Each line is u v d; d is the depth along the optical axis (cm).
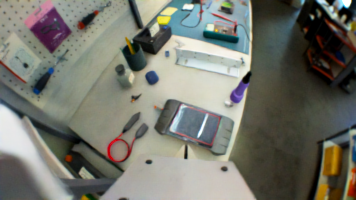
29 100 34.4
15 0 18.4
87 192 22.8
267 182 85.7
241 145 110.5
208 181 8.2
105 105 53.9
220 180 8.2
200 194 6.9
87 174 45.1
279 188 77.8
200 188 7.5
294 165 81.5
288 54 139.6
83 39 45.9
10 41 21.3
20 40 23.8
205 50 56.3
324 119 83.7
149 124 46.3
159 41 57.3
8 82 26.1
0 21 17.5
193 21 68.0
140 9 68.8
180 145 40.9
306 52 119.8
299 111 103.1
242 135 114.5
